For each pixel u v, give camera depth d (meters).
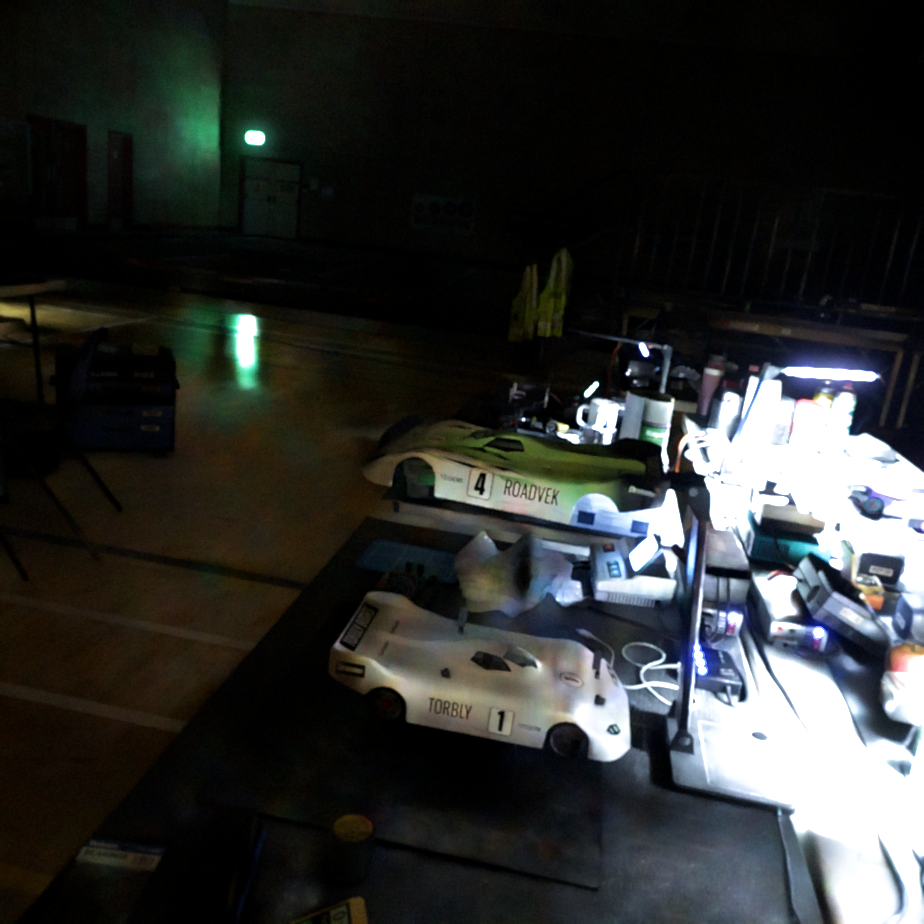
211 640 2.594
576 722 0.892
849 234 21.264
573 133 21.799
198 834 0.814
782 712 1.160
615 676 1.035
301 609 1.277
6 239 13.898
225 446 4.523
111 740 2.087
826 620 1.331
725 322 7.191
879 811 0.976
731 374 3.732
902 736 1.129
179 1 20.286
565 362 8.594
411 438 1.011
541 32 21.317
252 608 2.823
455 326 9.839
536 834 0.859
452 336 9.405
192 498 3.731
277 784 0.887
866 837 0.929
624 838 0.877
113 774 1.970
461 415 2.615
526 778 0.944
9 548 2.796
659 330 7.008
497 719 0.906
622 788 0.956
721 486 2.184
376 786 0.902
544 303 7.354
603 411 2.531
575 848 0.846
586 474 0.926
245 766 0.908
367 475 0.948
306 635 1.204
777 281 21.856
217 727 0.977
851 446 2.665
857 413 3.523
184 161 21.697
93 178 18.108
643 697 1.148
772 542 1.675
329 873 0.776
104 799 1.889
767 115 20.897
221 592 2.907
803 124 20.808
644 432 1.970
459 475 0.917
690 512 2.994
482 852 0.826
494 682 0.942
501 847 0.836
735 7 20.415
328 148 23.003
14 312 7.696
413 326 9.818
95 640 2.520
